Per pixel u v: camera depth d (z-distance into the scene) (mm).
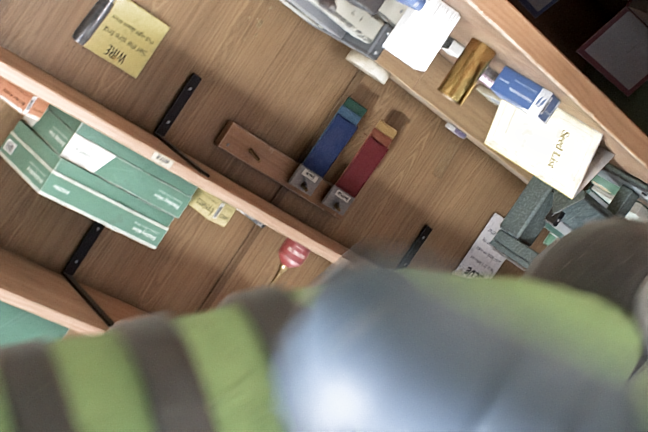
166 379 325
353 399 82
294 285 2936
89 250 2552
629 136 2256
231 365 333
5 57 2097
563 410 82
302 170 2724
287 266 2706
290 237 2538
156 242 2384
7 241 2429
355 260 91
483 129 2888
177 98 2502
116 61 2390
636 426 83
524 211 2758
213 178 2442
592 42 2807
